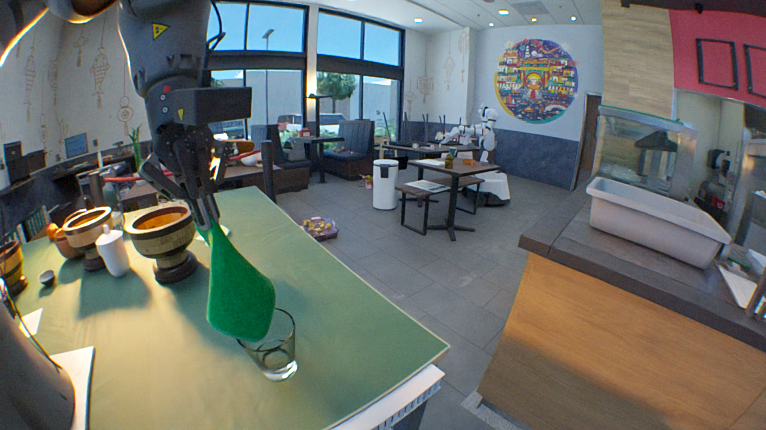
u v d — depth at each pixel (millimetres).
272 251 678
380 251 2275
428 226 2736
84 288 377
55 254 457
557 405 610
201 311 426
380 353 385
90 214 496
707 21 826
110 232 447
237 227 812
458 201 3679
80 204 2156
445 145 3729
